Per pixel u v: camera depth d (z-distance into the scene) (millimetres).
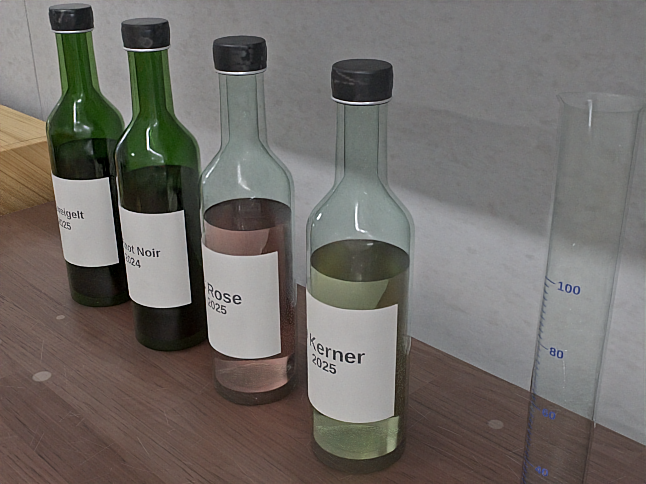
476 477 516
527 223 604
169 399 595
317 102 725
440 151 643
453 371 625
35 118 1047
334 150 728
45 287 757
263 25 746
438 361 638
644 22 500
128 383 614
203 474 521
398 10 631
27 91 1128
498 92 589
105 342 668
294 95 744
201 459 535
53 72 1058
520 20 559
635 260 551
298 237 800
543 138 574
